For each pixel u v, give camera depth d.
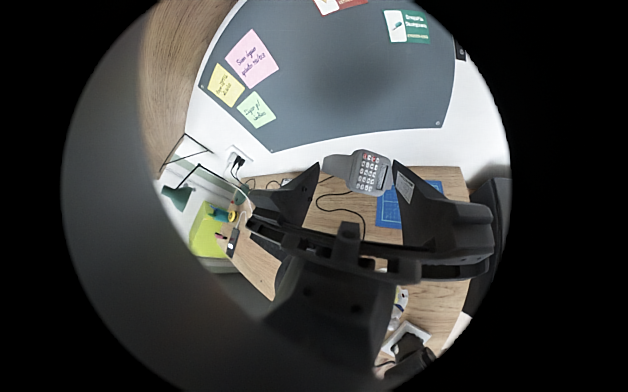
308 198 0.109
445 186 0.128
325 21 0.051
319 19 0.050
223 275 0.961
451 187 0.116
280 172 0.519
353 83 0.116
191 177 0.830
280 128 0.257
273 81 0.150
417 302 0.084
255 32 0.075
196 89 0.183
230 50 0.100
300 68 0.120
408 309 0.088
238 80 0.155
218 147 0.449
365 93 0.122
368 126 0.172
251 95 0.184
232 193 1.184
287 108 0.199
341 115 0.176
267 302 0.767
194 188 0.898
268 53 0.105
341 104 0.156
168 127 0.201
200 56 0.099
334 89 0.136
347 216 0.269
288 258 0.215
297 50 0.096
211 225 0.696
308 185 0.106
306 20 0.054
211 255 0.736
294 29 0.068
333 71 0.111
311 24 0.058
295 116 0.213
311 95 0.159
